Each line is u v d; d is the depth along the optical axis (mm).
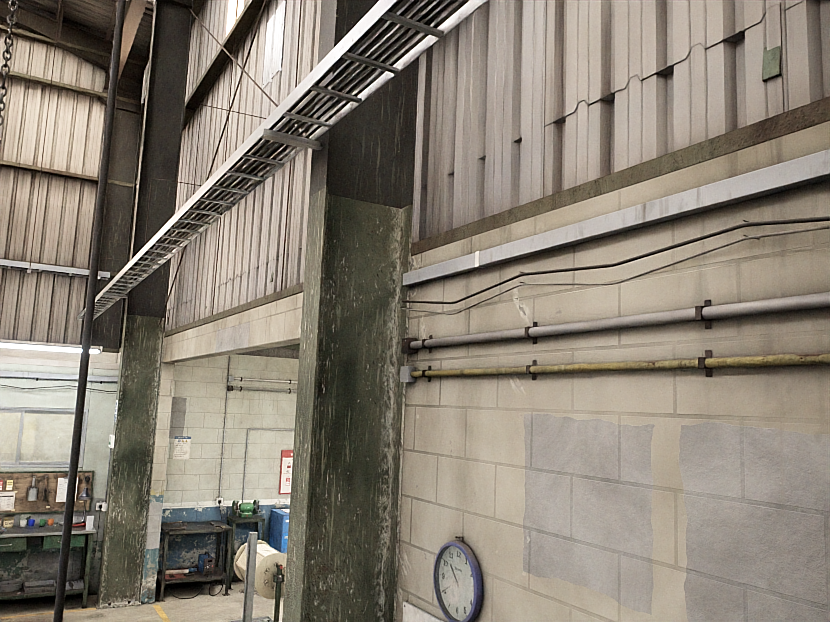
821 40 1831
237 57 7331
